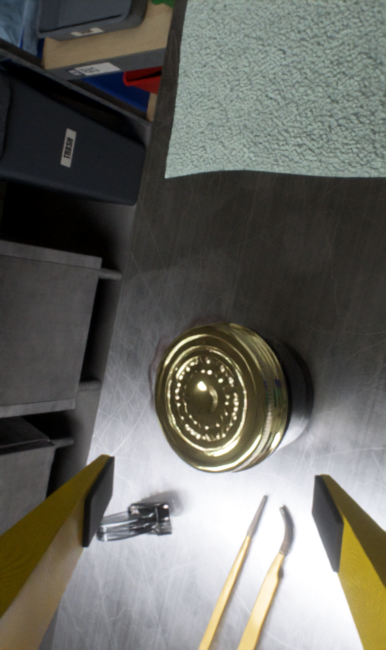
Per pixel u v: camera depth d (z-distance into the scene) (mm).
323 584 297
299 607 307
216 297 362
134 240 426
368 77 291
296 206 320
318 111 311
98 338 1898
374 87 288
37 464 1740
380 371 279
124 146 1671
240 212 350
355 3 298
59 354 1628
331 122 305
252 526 327
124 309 431
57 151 1481
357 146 292
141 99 1722
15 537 111
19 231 2322
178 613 374
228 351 266
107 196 1670
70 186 1547
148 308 411
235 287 350
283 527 317
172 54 404
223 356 268
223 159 361
